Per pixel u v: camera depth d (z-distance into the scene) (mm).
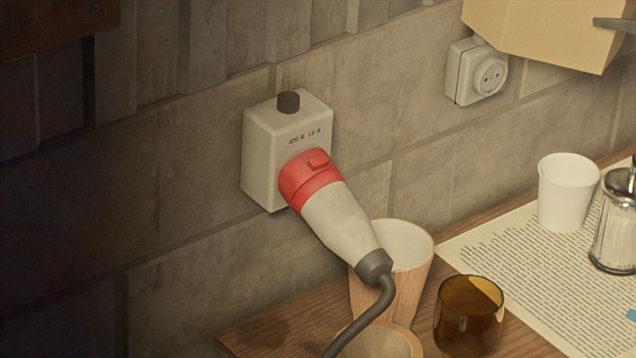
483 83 2133
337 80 2024
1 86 1711
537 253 2258
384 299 1899
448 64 2136
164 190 1930
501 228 2296
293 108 1940
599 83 2371
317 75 1997
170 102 1875
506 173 2336
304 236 2126
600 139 2441
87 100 1798
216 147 1949
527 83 2267
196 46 1852
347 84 2039
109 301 1963
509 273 2221
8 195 1787
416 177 2214
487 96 2145
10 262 1835
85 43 1760
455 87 2140
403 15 2049
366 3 1990
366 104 2079
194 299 2053
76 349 1967
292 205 1952
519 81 2260
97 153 1837
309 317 2126
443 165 2238
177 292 2028
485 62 2122
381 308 1898
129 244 1936
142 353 2041
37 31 1686
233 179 1993
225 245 2041
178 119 1889
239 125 1955
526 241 2277
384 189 2182
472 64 2113
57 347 1946
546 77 2287
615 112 2439
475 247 2260
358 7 1985
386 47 2051
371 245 1912
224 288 2078
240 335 2091
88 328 1963
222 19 1856
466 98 2139
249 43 1912
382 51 2050
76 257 1894
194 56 1857
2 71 1702
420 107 2148
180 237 1984
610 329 2147
